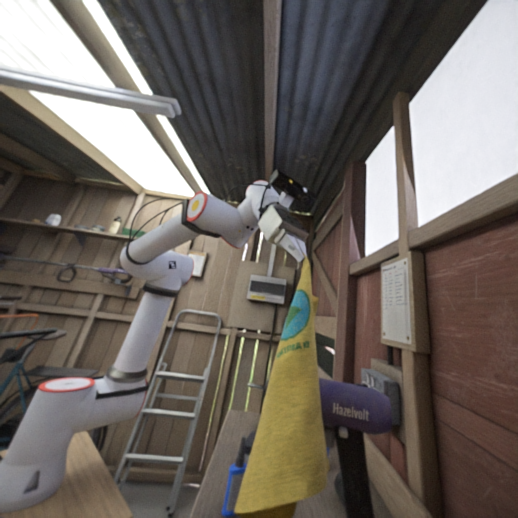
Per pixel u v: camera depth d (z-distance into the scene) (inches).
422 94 34.25
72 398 25.52
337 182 70.32
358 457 14.25
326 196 84.39
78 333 82.99
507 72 20.87
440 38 27.80
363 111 47.60
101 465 28.21
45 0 36.27
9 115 65.81
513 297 15.44
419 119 33.97
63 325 83.53
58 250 91.87
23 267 88.72
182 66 42.60
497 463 15.15
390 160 41.64
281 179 20.99
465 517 16.78
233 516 18.37
